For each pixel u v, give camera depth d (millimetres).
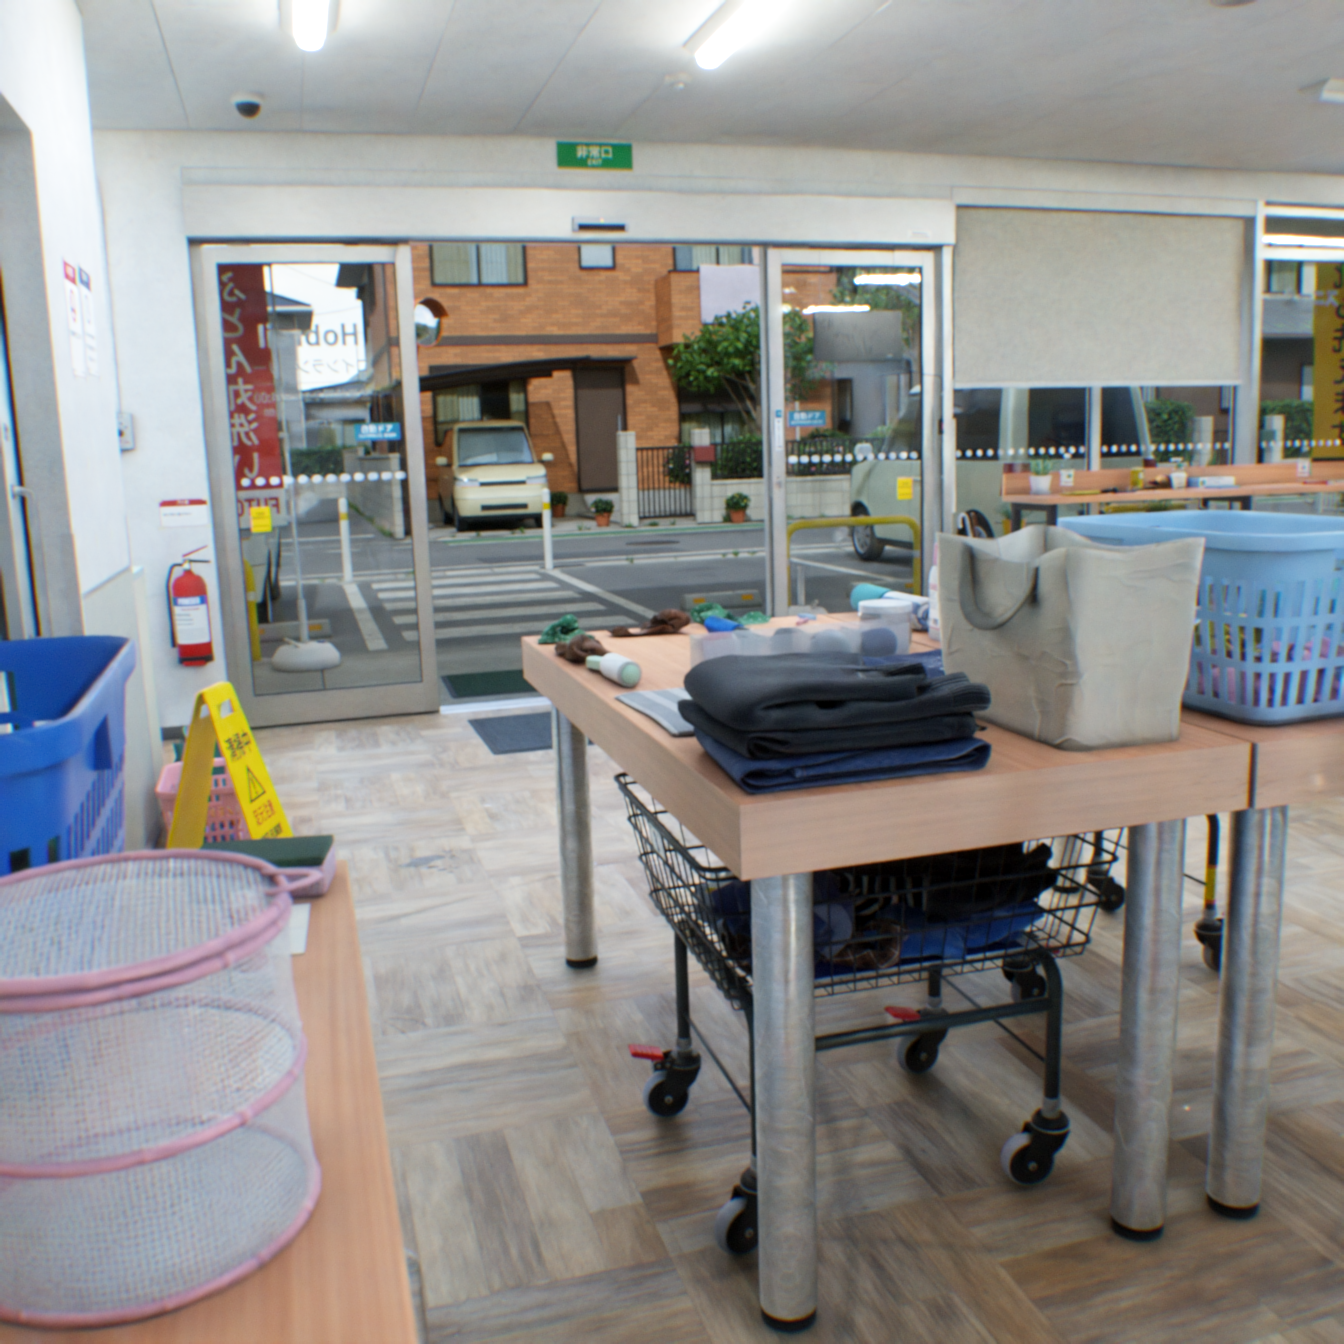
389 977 2943
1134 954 1799
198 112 4949
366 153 5411
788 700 1551
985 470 10183
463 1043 2599
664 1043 2572
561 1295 1800
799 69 4716
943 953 1870
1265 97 5218
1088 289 6603
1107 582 1651
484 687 6523
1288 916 3104
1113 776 1650
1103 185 6456
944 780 1576
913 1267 1834
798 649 2513
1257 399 6943
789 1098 1640
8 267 2914
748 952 1975
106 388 3809
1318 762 1740
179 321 5305
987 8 4070
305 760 5102
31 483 3005
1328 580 1743
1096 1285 1773
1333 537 1715
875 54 4547
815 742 1550
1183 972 2809
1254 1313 1695
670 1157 2152
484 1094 2387
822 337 6179
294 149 5324
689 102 5127
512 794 4493
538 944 3115
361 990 844
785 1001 1615
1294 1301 1714
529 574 12518
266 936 549
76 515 3123
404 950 3102
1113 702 1692
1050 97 5183
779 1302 1698
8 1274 513
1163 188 6560
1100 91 5102
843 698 1580
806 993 1625
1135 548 1819
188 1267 552
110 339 5227
